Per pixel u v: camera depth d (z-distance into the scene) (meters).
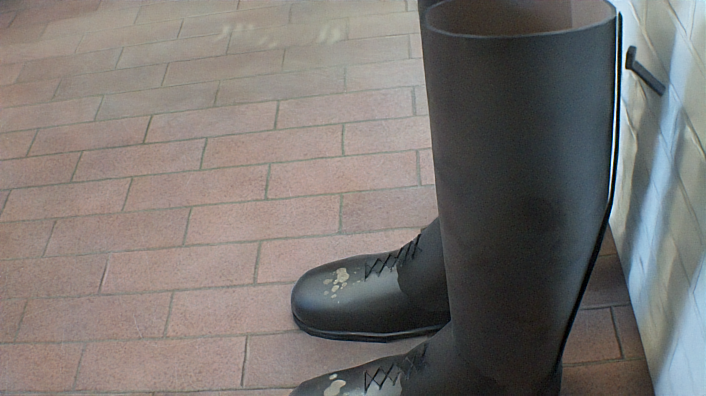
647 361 0.785
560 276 0.552
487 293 0.569
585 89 0.432
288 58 1.276
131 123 1.208
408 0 1.359
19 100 1.309
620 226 0.874
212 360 0.865
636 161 0.778
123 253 1.004
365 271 0.842
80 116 1.243
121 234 1.030
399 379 0.727
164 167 1.118
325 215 1.006
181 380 0.850
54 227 1.058
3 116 1.281
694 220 0.606
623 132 0.821
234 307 0.916
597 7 0.467
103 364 0.878
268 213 1.022
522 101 0.432
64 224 1.060
